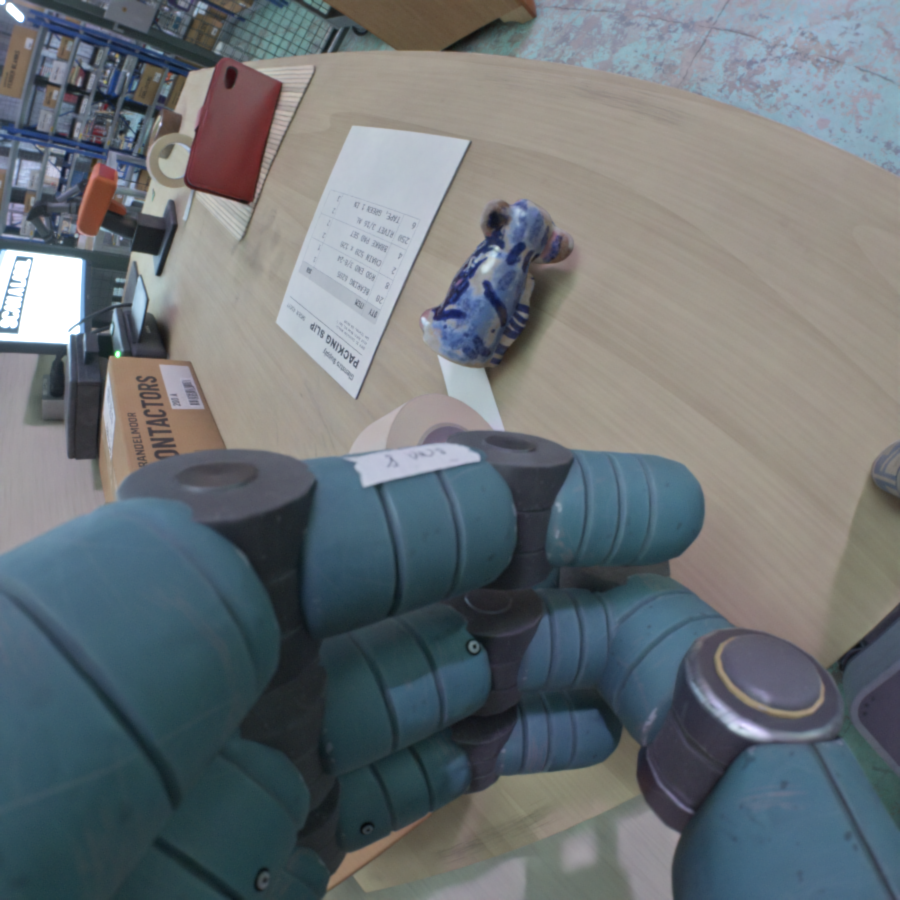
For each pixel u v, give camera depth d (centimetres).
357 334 31.0
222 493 5.0
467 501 6.9
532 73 20.7
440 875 43.8
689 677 6.9
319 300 34.2
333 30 166.4
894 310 11.4
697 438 17.2
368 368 30.5
